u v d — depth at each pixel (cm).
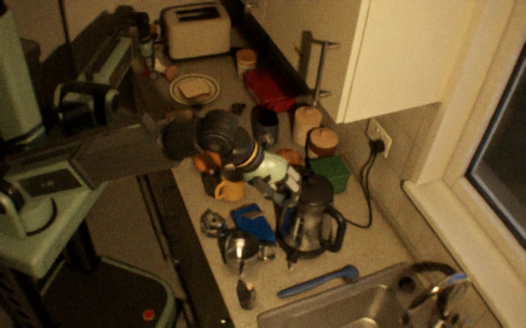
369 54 104.2
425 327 135.5
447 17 105.2
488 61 117.0
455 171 140.4
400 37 104.1
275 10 132.0
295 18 122.2
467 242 131.1
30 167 109.2
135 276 213.9
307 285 140.9
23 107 123.5
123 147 94.0
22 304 169.4
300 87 201.3
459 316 135.2
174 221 212.4
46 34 225.1
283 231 148.1
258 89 192.9
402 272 148.1
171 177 190.4
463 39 112.0
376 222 161.2
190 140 87.8
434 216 136.8
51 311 198.8
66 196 134.5
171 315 206.1
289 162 176.1
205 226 151.7
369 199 162.5
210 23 204.7
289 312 137.0
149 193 280.9
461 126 132.3
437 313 130.9
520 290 120.9
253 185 93.0
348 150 176.6
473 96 124.7
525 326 113.6
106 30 219.6
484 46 112.3
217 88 201.0
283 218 146.9
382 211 163.0
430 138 133.1
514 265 124.8
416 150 139.2
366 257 151.5
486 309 124.0
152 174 248.1
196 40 207.9
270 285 142.9
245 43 228.4
